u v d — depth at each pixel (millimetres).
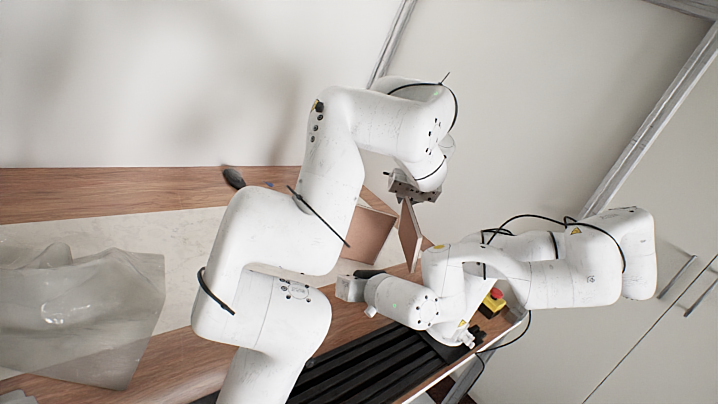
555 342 1781
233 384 587
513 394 1913
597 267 712
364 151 1861
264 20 1317
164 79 1217
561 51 1314
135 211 1132
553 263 754
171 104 1271
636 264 773
